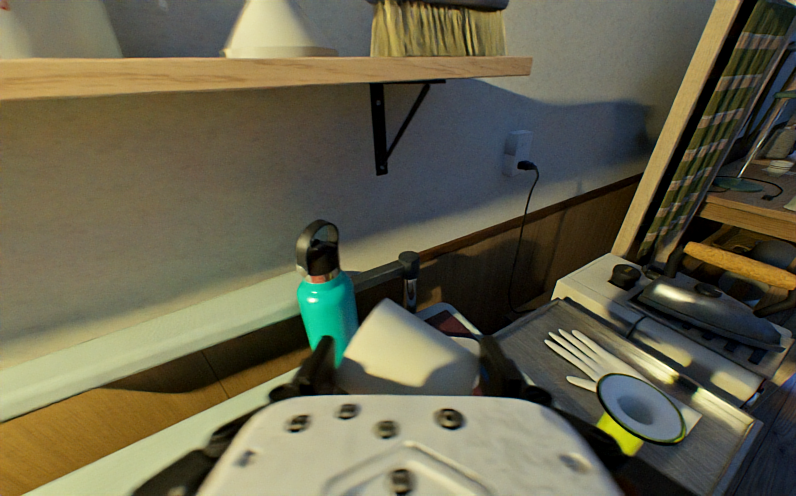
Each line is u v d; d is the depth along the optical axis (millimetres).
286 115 396
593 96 728
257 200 424
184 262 410
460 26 283
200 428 406
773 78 1188
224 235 422
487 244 771
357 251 559
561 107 683
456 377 137
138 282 392
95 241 349
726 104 785
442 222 645
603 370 493
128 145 328
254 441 76
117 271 374
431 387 134
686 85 700
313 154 437
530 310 887
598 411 439
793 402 1205
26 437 403
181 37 312
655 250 1468
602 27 637
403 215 579
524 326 591
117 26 286
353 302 369
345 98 426
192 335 366
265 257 469
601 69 698
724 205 1152
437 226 643
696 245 541
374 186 515
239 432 102
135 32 294
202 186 381
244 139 383
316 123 420
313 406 87
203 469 90
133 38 295
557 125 705
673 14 751
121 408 455
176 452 381
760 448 1066
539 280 1030
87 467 370
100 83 172
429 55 271
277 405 88
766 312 486
